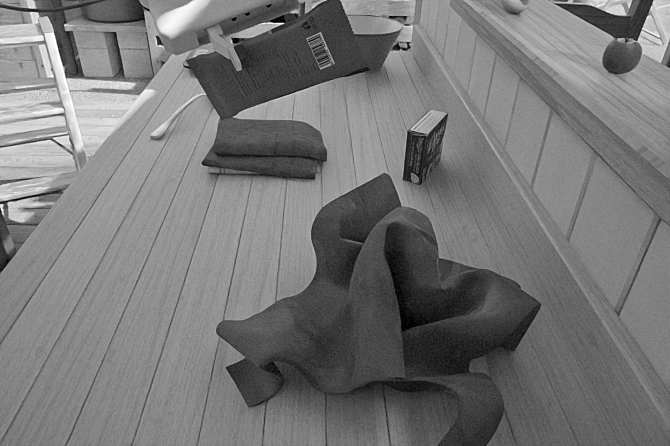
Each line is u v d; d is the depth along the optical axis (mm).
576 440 392
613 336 399
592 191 459
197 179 700
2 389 413
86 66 3670
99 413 398
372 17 1147
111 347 452
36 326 470
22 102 3285
